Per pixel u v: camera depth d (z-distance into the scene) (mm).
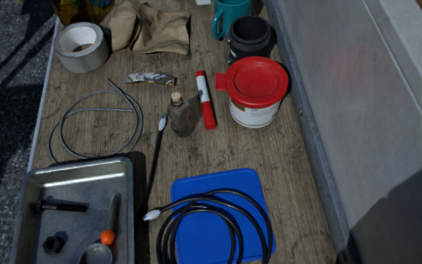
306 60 602
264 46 664
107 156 630
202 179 597
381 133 374
